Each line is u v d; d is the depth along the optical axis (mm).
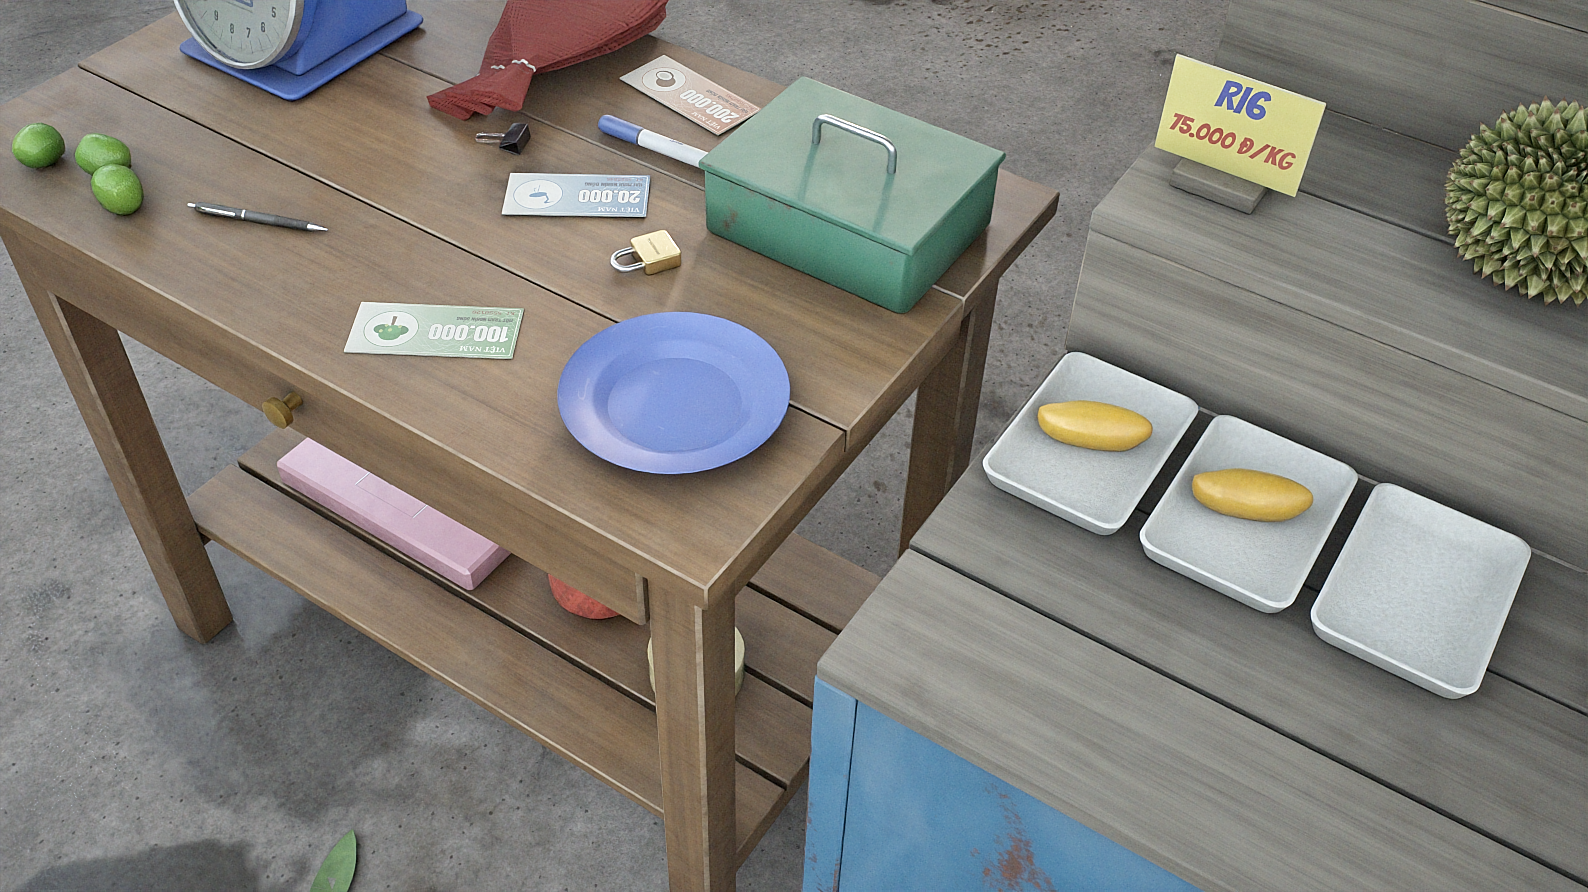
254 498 1916
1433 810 988
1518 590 1112
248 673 1966
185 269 1334
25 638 1996
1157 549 1102
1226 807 978
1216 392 1220
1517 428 1084
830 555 1871
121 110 1506
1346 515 1161
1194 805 978
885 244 1264
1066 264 2605
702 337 1262
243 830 1806
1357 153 1242
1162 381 1245
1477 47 1184
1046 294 2547
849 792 1147
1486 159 1076
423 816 1825
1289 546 1130
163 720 1912
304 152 1461
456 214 1398
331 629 2019
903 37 3120
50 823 1806
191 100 1519
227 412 2302
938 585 1102
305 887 1756
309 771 1865
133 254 1347
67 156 1449
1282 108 1129
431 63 1581
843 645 1062
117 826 1806
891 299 1303
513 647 1762
